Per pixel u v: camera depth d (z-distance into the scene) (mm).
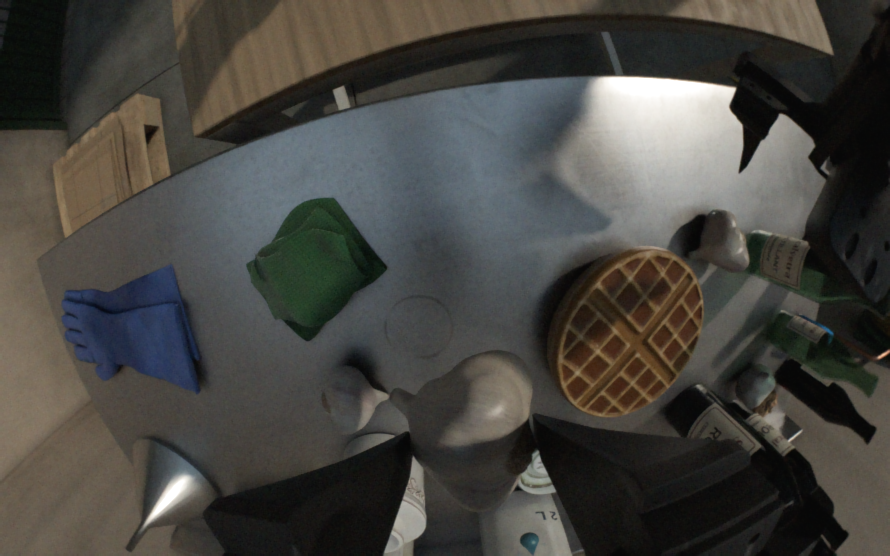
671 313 244
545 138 242
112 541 369
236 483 376
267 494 63
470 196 258
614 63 814
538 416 112
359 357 304
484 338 295
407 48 219
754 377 276
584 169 248
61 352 932
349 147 248
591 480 64
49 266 283
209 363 313
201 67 211
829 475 183
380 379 311
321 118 241
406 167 252
